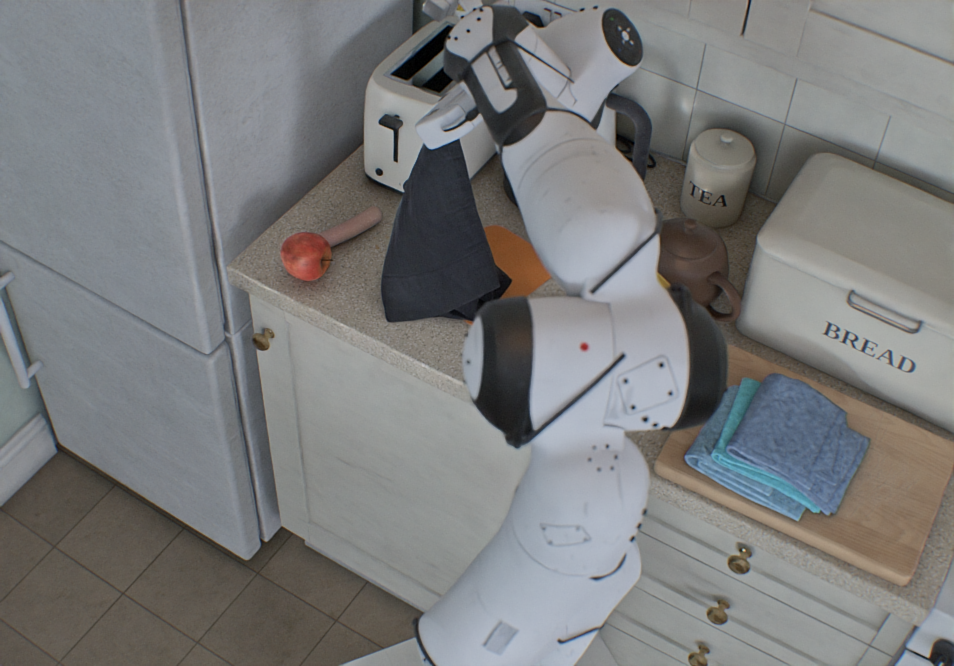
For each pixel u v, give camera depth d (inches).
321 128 77.19
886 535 57.97
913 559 57.02
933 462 61.17
